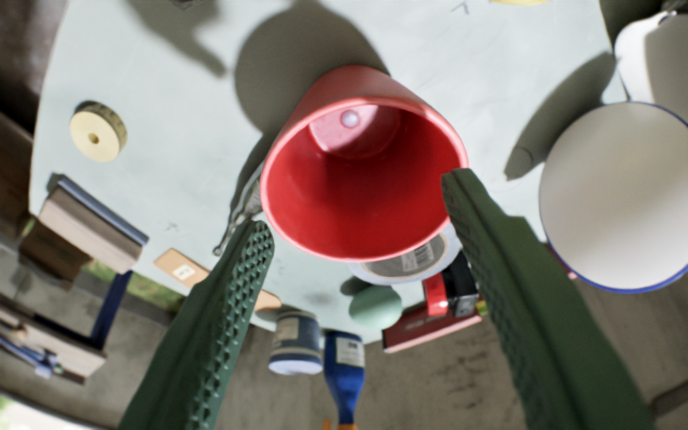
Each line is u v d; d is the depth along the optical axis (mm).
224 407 1734
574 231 191
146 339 1907
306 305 435
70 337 615
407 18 158
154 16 145
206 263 349
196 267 346
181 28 154
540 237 327
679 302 503
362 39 169
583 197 181
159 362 61
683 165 117
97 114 177
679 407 380
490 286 60
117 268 289
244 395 1657
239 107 201
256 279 99
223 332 75
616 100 185
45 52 684
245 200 237
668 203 126
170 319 2142
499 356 844
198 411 57
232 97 195
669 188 125
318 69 183
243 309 88
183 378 57
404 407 974
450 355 967
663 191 128
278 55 175
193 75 180
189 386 57
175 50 165
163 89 185
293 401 1364
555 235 211
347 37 168
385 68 183
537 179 257
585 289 741
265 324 491
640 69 154
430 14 155
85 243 254
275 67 181
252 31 162
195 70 177
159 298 2014
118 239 273
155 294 1968
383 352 1172
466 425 792
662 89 152
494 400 778
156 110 196
